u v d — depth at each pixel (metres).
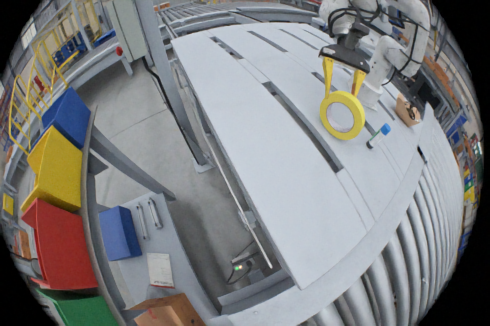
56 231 0.105
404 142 0.353
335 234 0.247
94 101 1.738
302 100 0.422
